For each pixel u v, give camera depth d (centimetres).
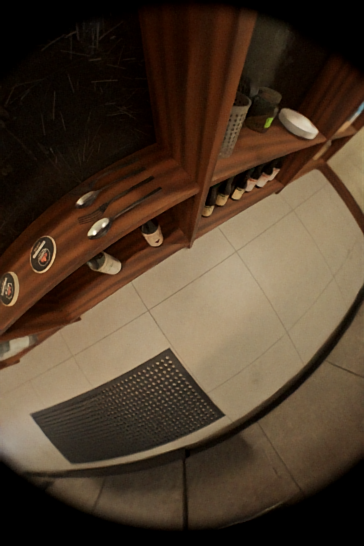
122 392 63.2
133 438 56.6
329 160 81.3
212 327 71.9
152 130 28.7
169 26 5.7
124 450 53.8
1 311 24.0
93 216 28.5
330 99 24.7
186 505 20.3
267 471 24.4
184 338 70.8
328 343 68.8
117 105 18.9
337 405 31.4
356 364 39.2
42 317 47.0
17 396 56.8
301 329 71.2
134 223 28.2
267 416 51.1
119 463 51.3
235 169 31.1
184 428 59.1
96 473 43.4
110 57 10.1
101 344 69.2
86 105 15.7
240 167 31.3
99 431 56.9
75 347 68.2
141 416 61.4
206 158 21.7
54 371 64.3
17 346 43.7
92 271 65.4
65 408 58.6
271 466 24.5
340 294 74.8
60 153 20.7
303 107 36.2
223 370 67.6
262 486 19.2
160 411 61.4
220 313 73.2
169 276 76.4
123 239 68.3
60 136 17.8
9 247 27.2
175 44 7.9
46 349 66.8
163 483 32.8
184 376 65.9
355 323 57.9
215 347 70.0
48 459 44.5
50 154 19.3
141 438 57.2
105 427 57.4
